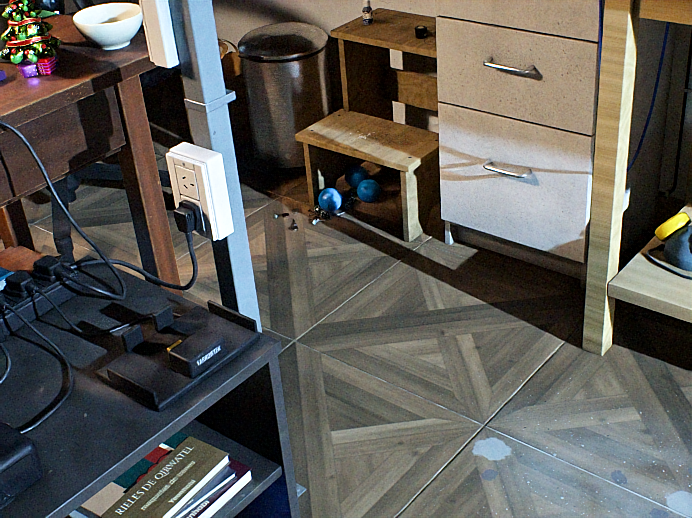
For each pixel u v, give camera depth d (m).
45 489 1.059
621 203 1.816
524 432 1.800
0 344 1.229
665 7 1.570
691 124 2.241
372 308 2.177
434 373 1.966
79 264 1.444
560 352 1.993
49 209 2.704
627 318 2.075
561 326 2.068
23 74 1.462
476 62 2.063
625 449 1.744
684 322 2.048
